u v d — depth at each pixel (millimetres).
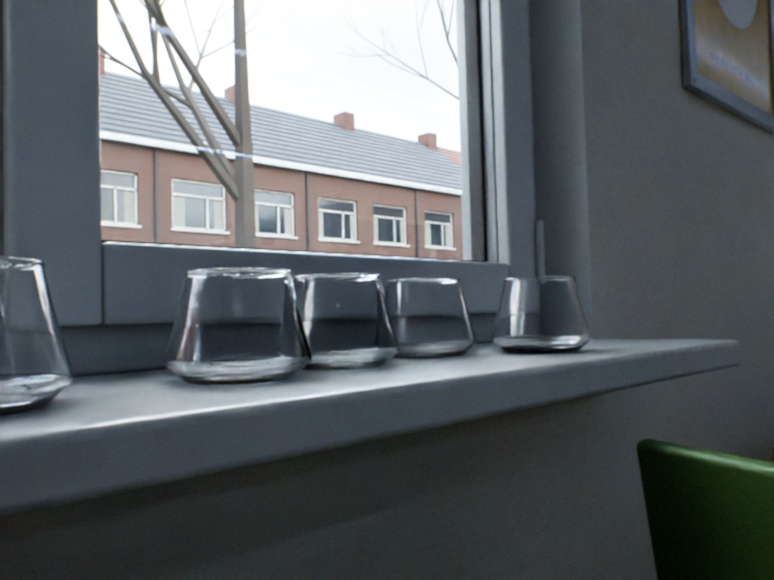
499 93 839
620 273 913
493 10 847
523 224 849
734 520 482
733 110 1222
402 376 424
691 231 1086
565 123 883
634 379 569
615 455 881
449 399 404
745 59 1275
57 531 406
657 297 989
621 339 825
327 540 547
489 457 698
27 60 454
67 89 471
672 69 1063
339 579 554
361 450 577
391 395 371
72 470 253
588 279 856
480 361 531
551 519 772
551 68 899
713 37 1166
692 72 1079
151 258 508
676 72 1073
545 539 762
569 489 801
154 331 530
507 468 719
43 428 255
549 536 767
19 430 252
